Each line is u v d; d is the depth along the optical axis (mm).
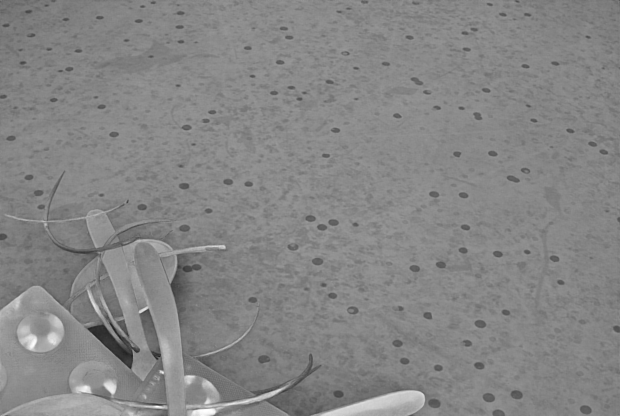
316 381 347
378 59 507
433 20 542
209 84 480
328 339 362
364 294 381
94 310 357
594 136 471
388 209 419
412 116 471
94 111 458
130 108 461
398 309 376
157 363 303
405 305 378
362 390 346
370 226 410
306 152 445
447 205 424
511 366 358
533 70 511
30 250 386
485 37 533
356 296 380
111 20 520
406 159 446
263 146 446
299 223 409
